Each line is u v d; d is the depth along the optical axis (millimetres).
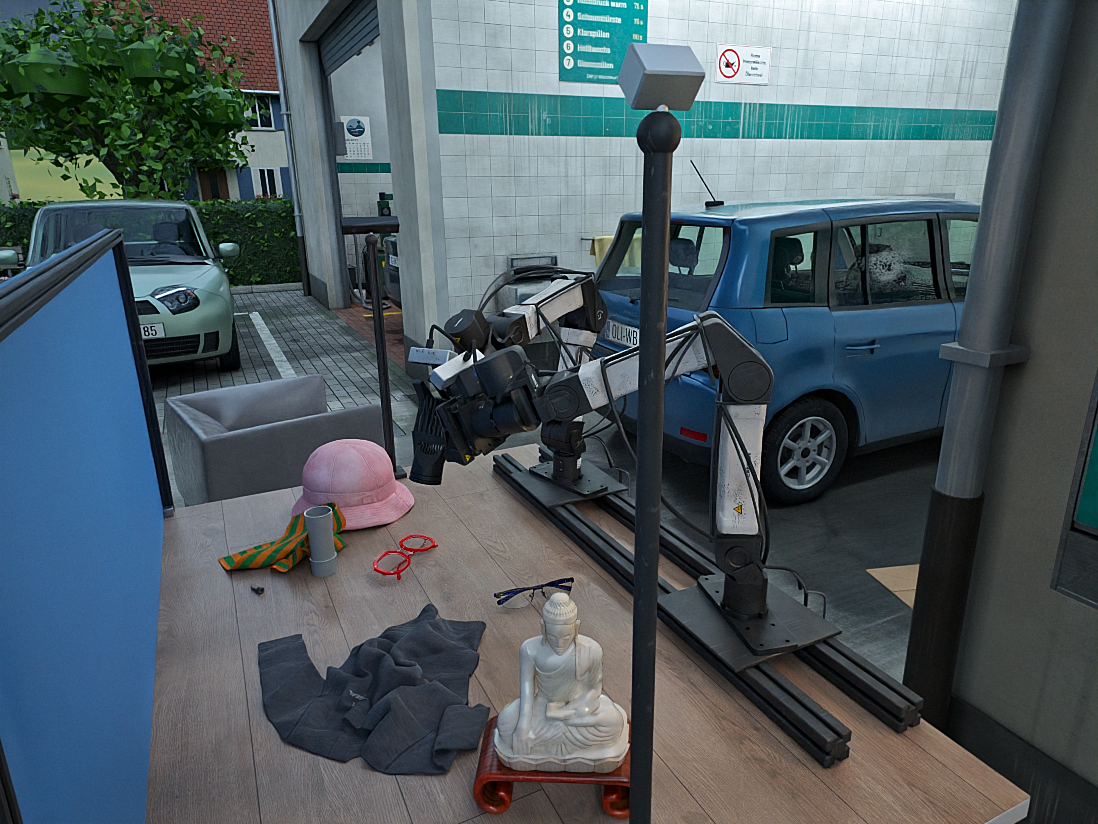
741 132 6452
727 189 6547
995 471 1613
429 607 1160
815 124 6792
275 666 1058
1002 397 1574
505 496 1629
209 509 1588
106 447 933
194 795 842
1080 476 1232
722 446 1006
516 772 793
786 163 6763
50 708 513
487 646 1098
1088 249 1388
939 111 7443
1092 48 1341
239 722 953
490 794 818
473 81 5305
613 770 791
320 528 1274
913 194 7596
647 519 511
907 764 871
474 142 5424
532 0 5343
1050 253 1448
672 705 969
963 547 1610
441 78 5201
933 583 1659
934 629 1681
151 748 914
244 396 3190
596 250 6009
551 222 5869
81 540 696
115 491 948
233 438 2622
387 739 889
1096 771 1521
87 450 799
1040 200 1452
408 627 1134
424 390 1245
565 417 1000
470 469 1788
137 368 1472
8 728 425
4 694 427
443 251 5536
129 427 1204
